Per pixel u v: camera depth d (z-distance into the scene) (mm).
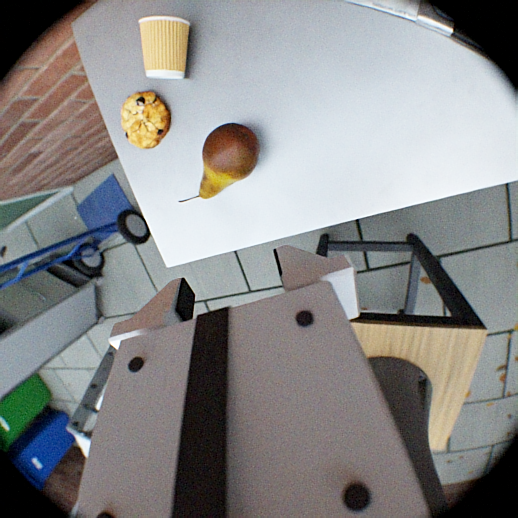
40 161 931
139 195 432
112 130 401
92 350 2166
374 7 248
